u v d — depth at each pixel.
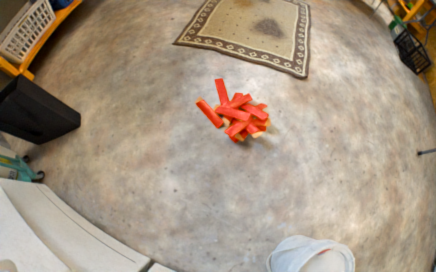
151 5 0.976
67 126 0.675
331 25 0.954
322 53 0.862
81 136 0.719
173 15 0.930
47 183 0.650
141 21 0.924
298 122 0.741
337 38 0.915
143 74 0.804
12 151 0.647
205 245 0.609
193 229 0.626
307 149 0.709
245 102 0.717
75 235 0.426
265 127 0.727
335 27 0.951
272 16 0.928
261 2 0.973
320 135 0.726
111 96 0.773
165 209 0.644
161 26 0.901
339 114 0.756
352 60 0.865
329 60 0.850
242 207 0.649
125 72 0.810
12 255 0.140
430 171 0.663
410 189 0.640
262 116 0.669
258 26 0.894
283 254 0.514
